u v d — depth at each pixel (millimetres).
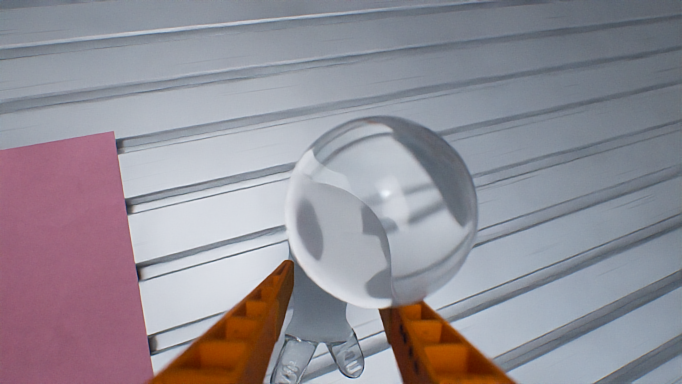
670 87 367
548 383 226
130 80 232
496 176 283
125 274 195
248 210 221
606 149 318
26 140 206
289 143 241
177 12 256
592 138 303
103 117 220
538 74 330
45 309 182
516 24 328
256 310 122
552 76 316
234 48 256
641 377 241
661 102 337
